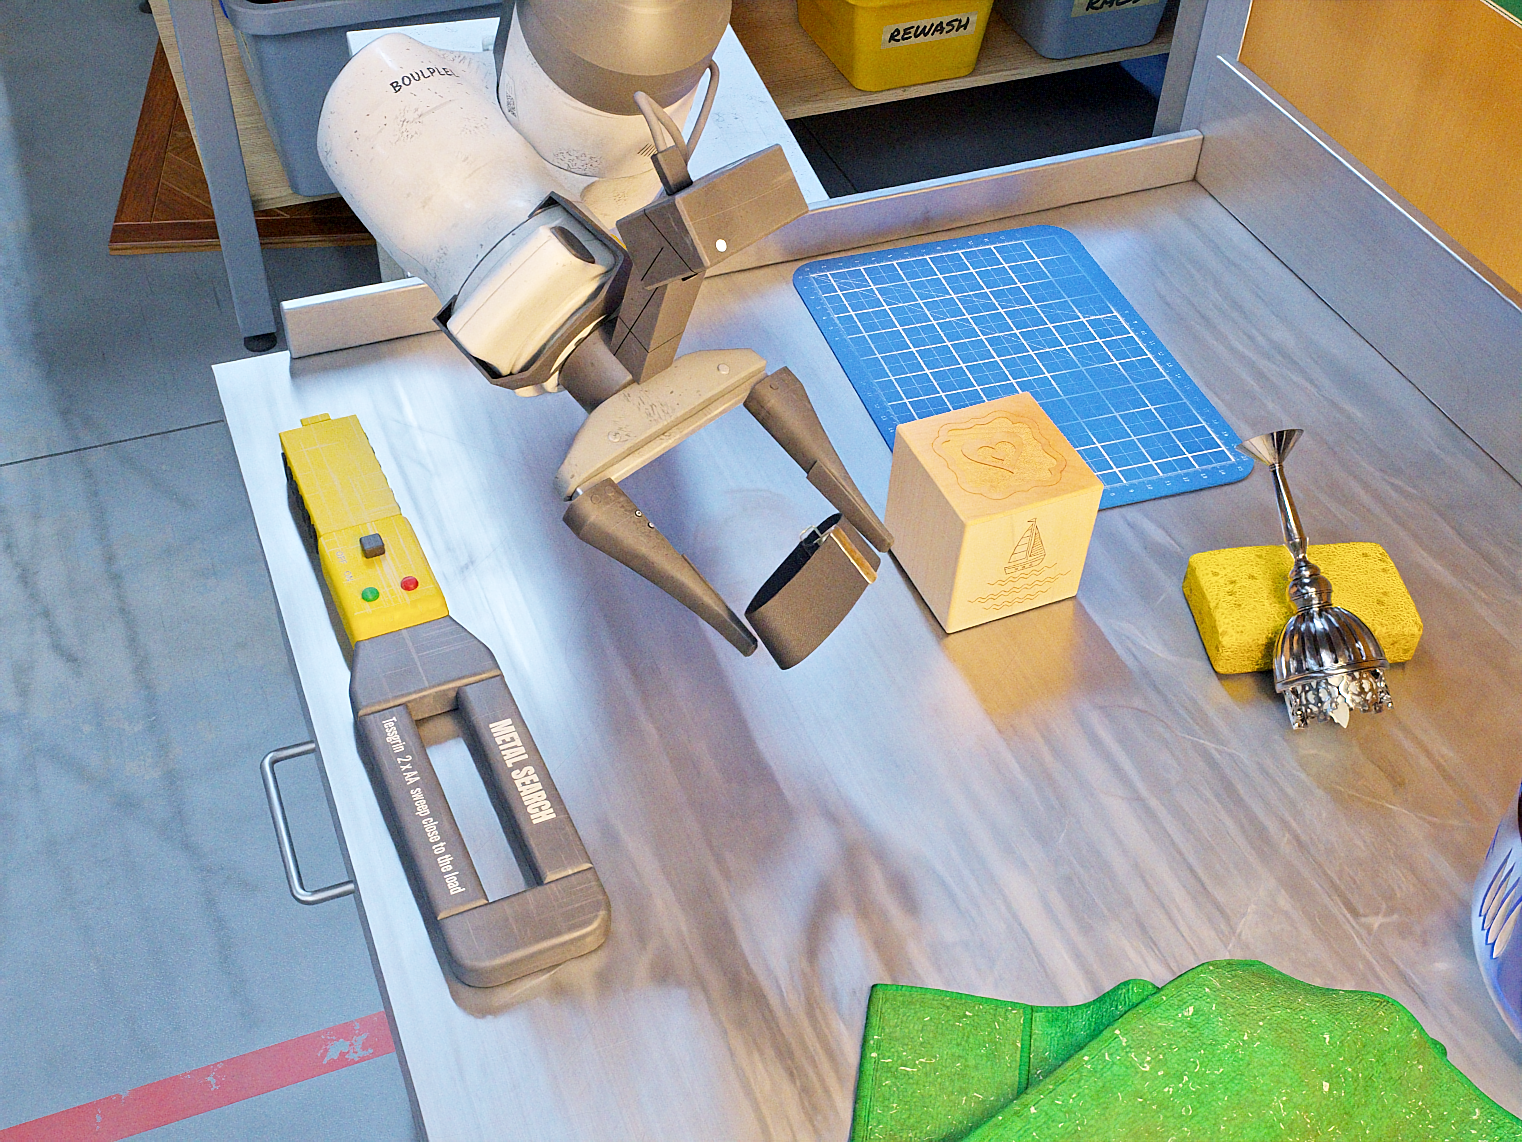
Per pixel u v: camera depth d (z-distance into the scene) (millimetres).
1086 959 843
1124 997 790
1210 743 944
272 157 2554
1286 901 871
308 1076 1735
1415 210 1151
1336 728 955
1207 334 1216
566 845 857
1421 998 833
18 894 1880
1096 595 1024
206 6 2216
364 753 921
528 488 1077
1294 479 1106
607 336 830
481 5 2340
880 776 921
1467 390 1131
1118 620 1010
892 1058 793
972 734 944
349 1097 1720
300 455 1047
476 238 823
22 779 1992
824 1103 784
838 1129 775
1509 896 789
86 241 2771
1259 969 821
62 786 1987
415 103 836
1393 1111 761
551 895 836
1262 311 1237
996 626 1003
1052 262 1269
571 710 947
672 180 733
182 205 2818
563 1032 805
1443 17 1095
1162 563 1046
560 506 1066
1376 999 795
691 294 797
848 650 986
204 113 2307
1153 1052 751
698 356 856
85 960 1824
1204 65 1332
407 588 966
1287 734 951
